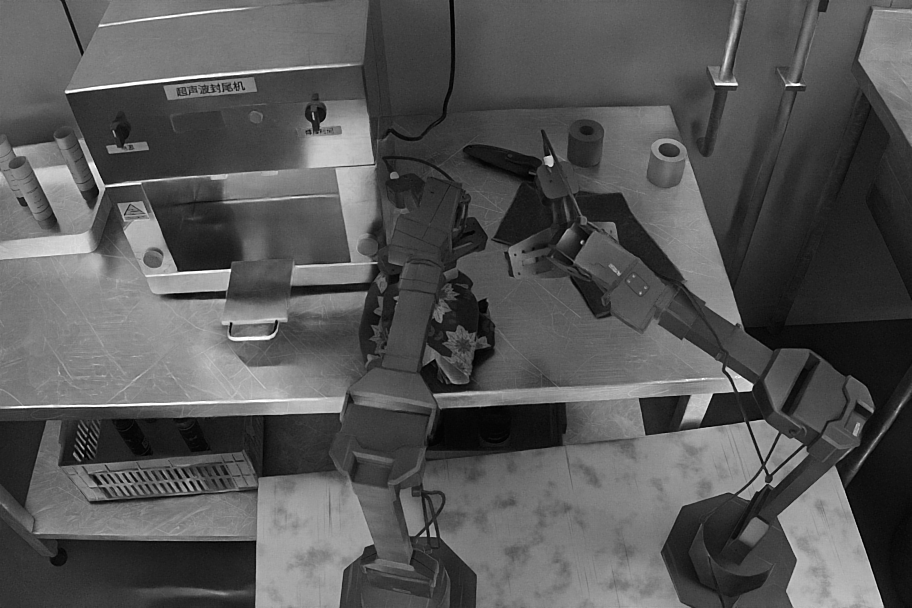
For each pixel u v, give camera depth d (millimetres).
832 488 1255
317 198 1353
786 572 1165
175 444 1783
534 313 1258
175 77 981
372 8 1125
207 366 1223
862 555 1178
